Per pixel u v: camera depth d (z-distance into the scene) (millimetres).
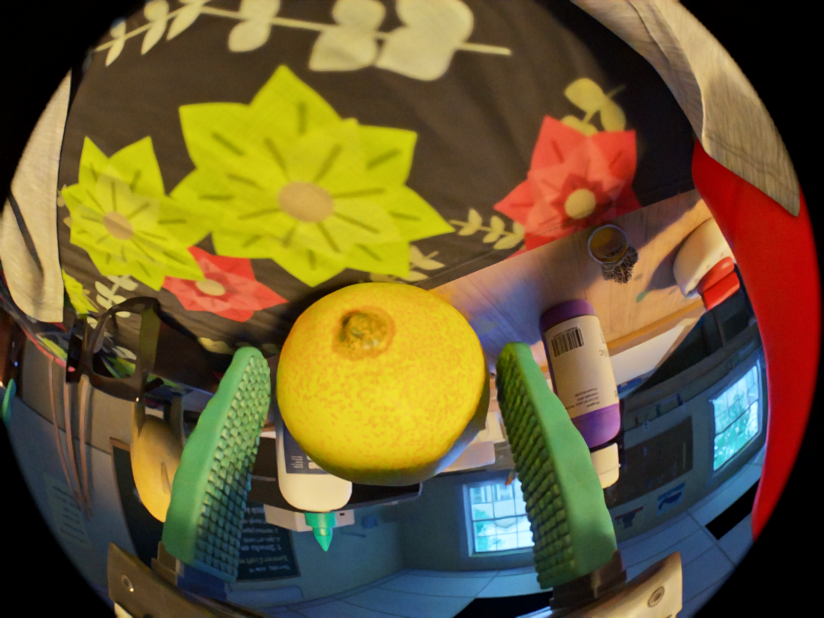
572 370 135
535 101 54
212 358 173
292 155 65
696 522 956
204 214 74
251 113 50
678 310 193
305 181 73
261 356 94
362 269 111
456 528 3135
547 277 129
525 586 1850
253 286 111
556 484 53
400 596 2157
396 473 82
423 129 63
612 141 61
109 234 63
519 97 54
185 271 95
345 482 224
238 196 72
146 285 96
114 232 64
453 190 82
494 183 80
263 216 81
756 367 1280
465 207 88
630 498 2092
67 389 647
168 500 171
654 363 380
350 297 86
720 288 90
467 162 73
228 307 122
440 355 80
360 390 74
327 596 2059
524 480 69
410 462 80
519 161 72
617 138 59
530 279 129
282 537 2135
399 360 77
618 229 92
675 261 114
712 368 1698
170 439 210
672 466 1891
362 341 76
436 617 1557
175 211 69
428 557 3131
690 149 51
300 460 206
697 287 106
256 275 105
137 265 83
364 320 75
